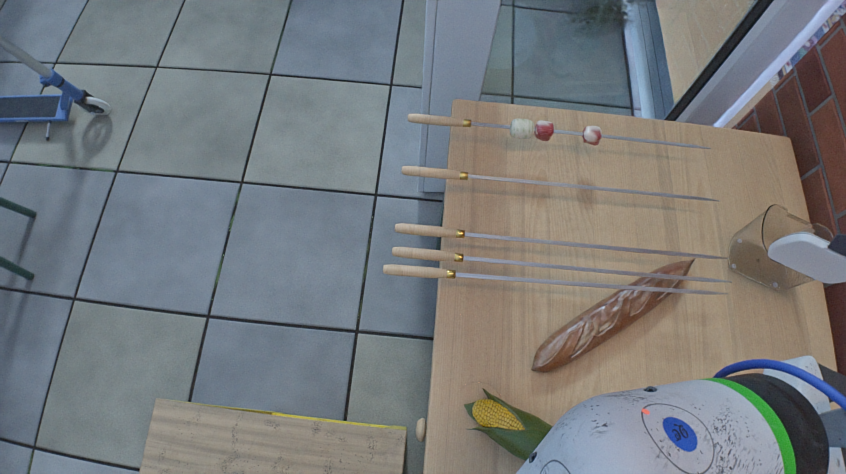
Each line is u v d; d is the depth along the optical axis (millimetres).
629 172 862
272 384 1398
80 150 1671
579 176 855
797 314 770
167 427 705
